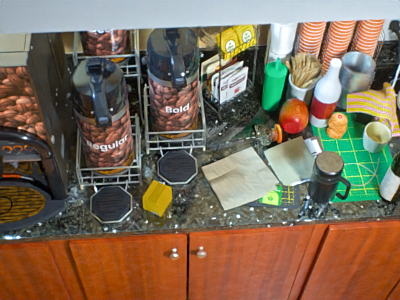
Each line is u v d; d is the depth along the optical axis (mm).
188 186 1872
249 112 2056
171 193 1811
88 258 1914
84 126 1635
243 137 1991
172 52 1612
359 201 1854
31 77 1406
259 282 2188
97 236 1782
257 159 1936
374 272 2200
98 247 1858
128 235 1793
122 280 2075
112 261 1946
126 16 521
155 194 1770
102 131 1634
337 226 1896
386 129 1945
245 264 2050
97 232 1769
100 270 1994
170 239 1854
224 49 1830
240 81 2024
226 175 1894
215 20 533
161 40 1642
